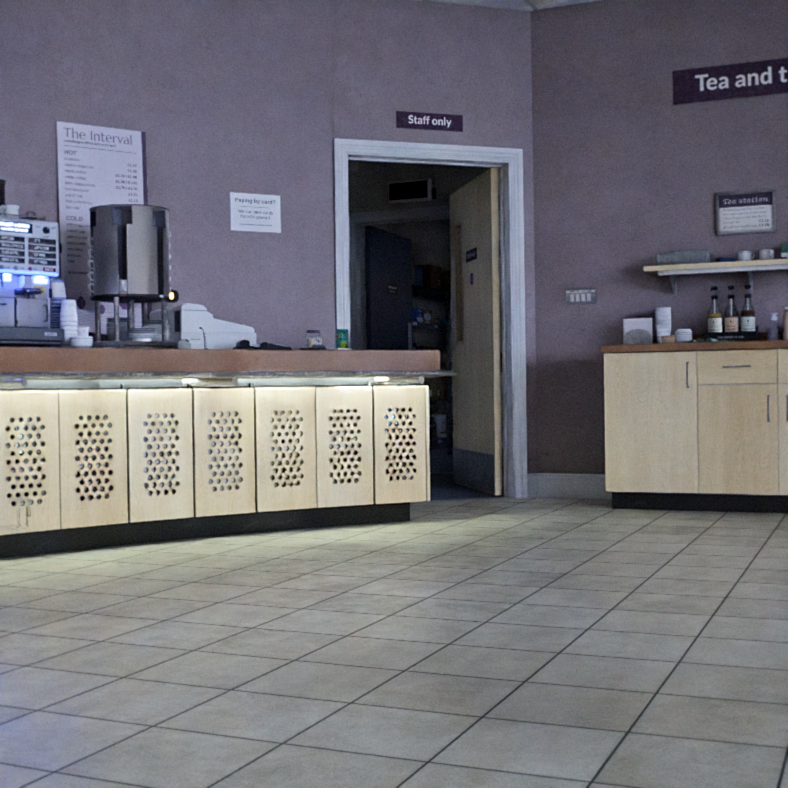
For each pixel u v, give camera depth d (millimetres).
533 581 3927
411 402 5675
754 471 5843
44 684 2610
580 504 6477
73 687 2581
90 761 2056
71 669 2752
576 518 5791
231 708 2398
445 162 6838
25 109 5617
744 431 5861
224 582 3996
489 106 6831
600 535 5113
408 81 6672
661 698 2423
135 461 4949
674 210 6581
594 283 6776
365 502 5571
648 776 1937
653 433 6051
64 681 2636
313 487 5444
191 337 5618
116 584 3979
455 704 2407
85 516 4797
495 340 7019
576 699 2429
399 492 5648
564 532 5240
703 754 2046
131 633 3162
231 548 4864
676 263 6428
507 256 6916
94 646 3002
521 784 1910
